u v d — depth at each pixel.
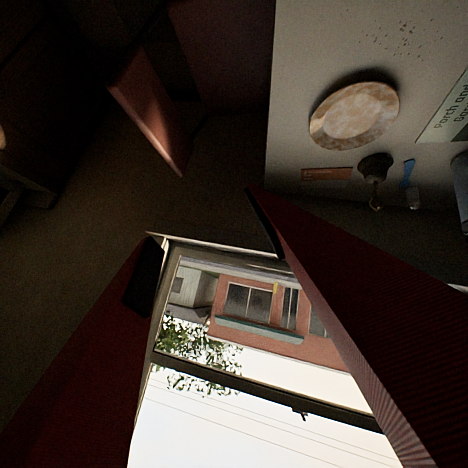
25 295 0.907
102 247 0.939
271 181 0.807
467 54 0.319
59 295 0.882
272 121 0.536
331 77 0.403
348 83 0.407
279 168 0.718
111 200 1.034
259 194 0.060
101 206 1.029
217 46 0.611
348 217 0.821
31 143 0.936
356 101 0.431
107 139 1.212
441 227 0.753
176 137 0.698
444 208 0.724
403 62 0.352
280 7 0.320
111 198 1.039
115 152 1.160
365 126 0.482
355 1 0.295
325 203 0.857
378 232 0.781
